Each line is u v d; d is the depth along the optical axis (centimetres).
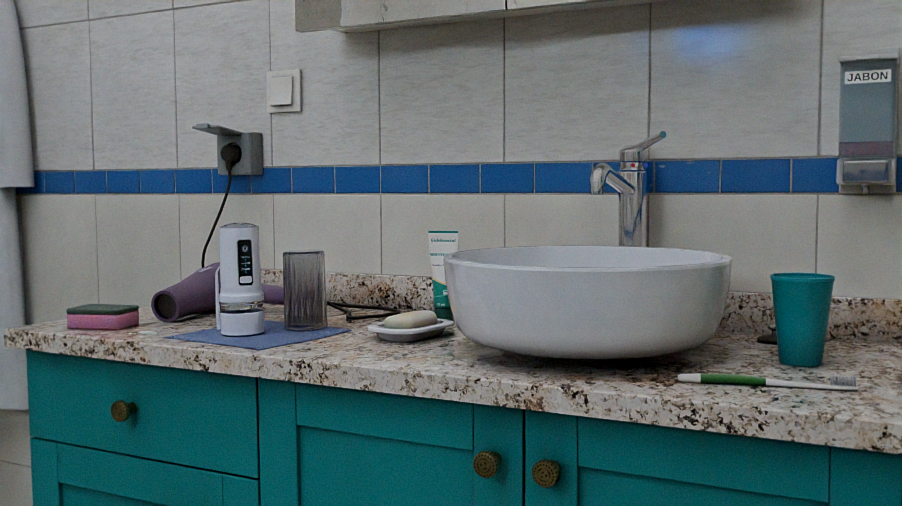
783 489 91.8
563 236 150.0
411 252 163.8
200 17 183.2
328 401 117.7
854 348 121.3
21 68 203.9
